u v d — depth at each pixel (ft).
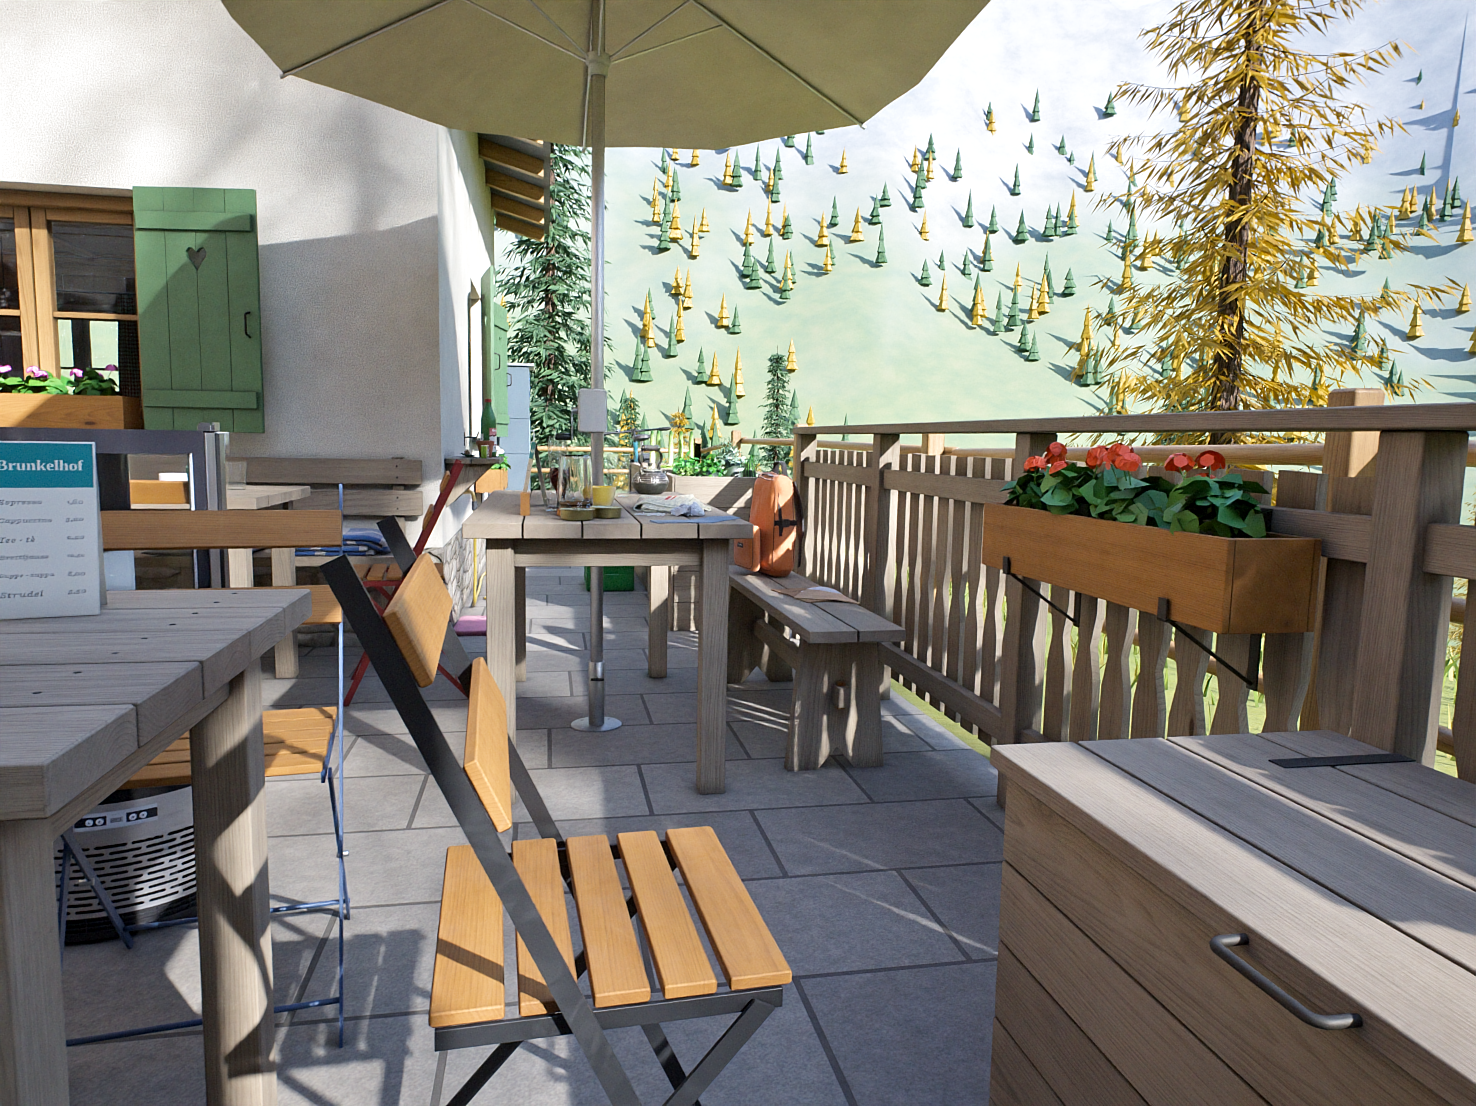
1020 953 4.216
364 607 2.569
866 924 6.434
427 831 7.792
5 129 12.875
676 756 9.756
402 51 11.155
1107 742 4.425
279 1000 5.440
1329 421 4.871
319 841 7.560
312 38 10.516
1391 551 4.593
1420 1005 2.366
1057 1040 3.912
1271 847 3.291
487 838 2.721
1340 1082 2.514
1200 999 3.053
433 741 2.653
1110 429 6.767
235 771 4.064
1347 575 5.090
